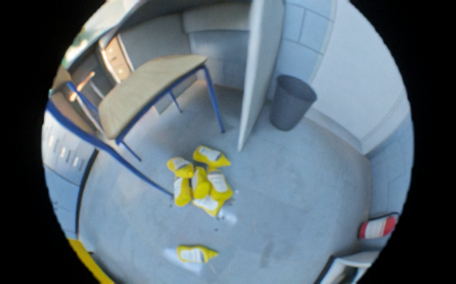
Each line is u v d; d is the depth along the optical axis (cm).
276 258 34.7
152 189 52.9
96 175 52.8
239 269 33.1
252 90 28.7
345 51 27.1
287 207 48.0
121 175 55.5
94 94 59.2
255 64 21.3
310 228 40.3
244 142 60.1
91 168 55.3
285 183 54.1
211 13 37.6
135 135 71.2
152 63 32.9
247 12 32.4
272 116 67.6
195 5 28.9
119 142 17.2
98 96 66.5
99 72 51.8
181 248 35.1
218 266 34.2
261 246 39.3
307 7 15.7
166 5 15.5
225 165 56.1
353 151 60.4
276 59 55.3
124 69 40.4
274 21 19.0
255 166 59.3
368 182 44.0
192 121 74.8
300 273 25.8
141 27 26.2
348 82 42.3
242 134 47.5
